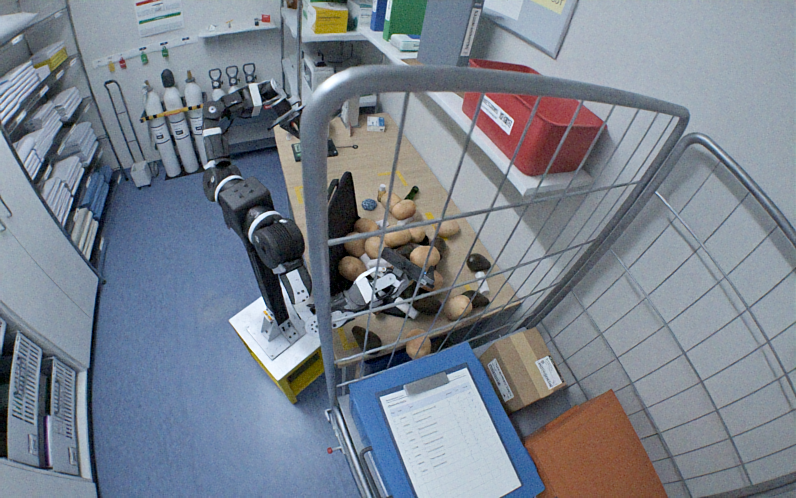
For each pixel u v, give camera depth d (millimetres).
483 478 557
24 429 669
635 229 677
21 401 717
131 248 1971
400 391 662
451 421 631
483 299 1074
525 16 794
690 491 511
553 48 750
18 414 669
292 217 2142
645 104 355
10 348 857
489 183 1194
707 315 516
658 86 524
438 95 915
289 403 1565
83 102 1639
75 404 1138
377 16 1265
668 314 616
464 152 321
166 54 1832
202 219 2248
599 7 578
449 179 1451
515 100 655
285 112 991
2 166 779
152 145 2344
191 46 1912
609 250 764
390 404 640
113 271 1824
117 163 2273
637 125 605
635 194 602
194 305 1811
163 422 1337
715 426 478
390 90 229
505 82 258
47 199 1227
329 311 452
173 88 1979
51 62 1172
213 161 833
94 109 1827
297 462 1376
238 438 1391
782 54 247
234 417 1456
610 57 609
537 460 596
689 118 438
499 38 930
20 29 744
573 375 881
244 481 1258
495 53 971
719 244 476
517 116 666
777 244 351
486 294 1146
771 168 339
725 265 467
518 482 553
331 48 2422
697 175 498
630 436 628
